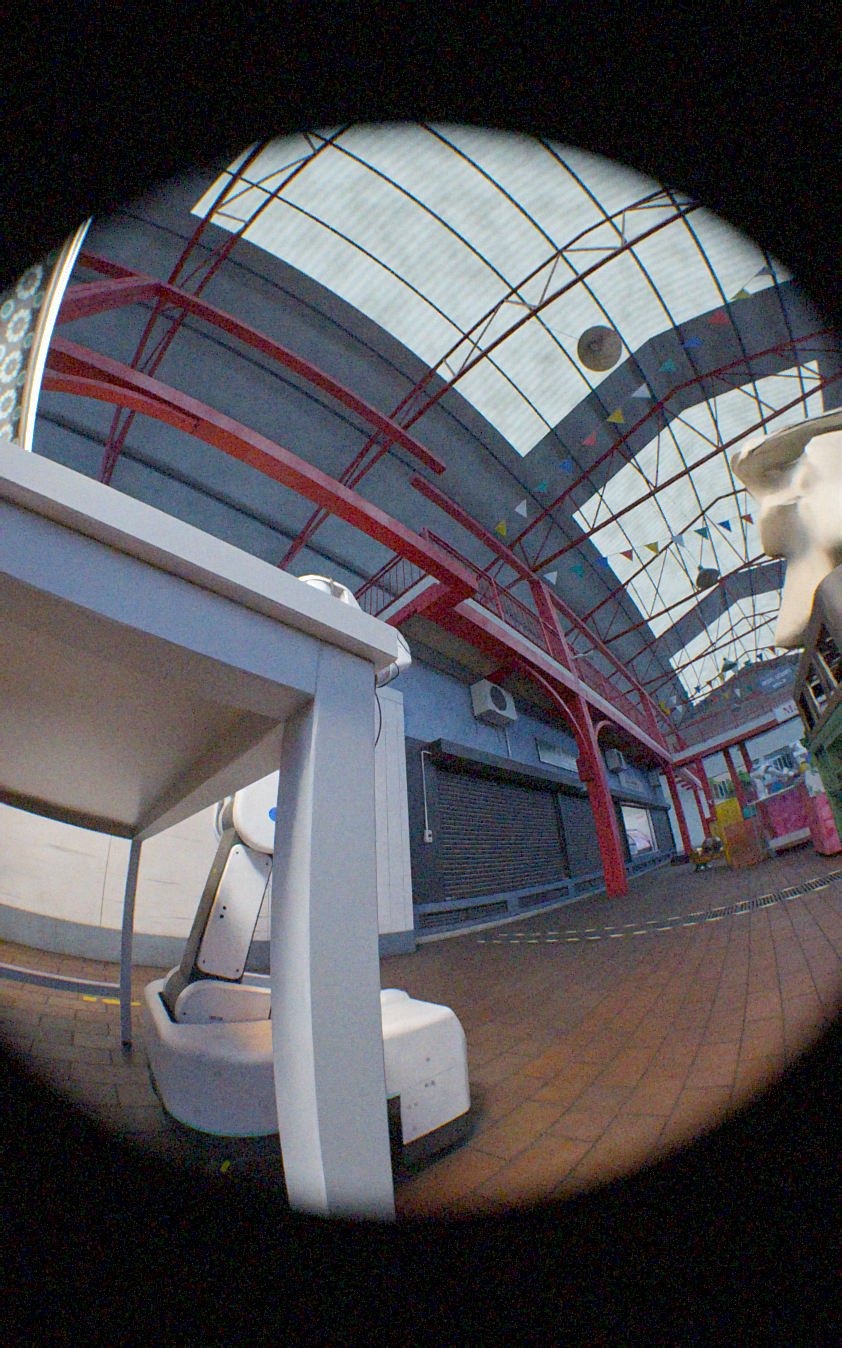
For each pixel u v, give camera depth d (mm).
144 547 135
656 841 10728
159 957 1593
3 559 91
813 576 300
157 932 1680
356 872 150
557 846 6059
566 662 7256
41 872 1357
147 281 2532
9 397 417
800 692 379
